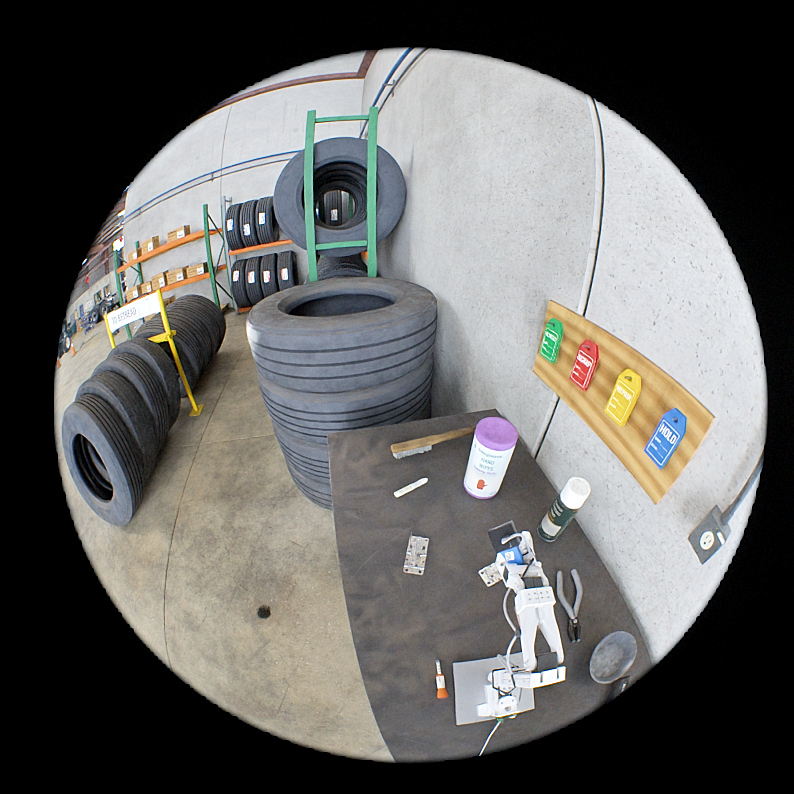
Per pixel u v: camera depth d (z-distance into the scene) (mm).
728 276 195
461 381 1495
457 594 545
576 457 726
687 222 245
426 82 961
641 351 472
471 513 727
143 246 3126
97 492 1186
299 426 1248
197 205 3765
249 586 1202
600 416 605
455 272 1342
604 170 400
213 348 2923
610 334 541
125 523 1171
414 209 1767
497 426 689
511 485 801
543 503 743
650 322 432
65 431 780
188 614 936
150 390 1557
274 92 2512
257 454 2028
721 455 279
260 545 1428
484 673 379
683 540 348
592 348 575
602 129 301
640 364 466
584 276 589
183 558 1226
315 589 1258
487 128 721
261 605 1126
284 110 3026
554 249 666
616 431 556
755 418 185
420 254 1818
